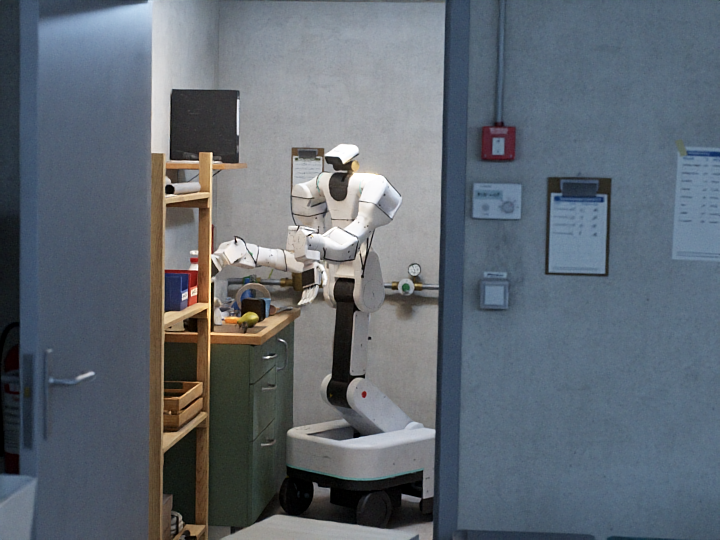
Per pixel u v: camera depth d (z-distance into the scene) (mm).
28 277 3334
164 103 6574
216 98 6648
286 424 6794
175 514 5837
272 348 6349
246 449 5945
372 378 7751
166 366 5952
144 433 4204
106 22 3757
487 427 4130
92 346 3725
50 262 3409
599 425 4098
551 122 4048
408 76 7611
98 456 3800
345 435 6616
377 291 6386
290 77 7673
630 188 4040
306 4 7635
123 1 3891
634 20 4004
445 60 4108
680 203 4028
